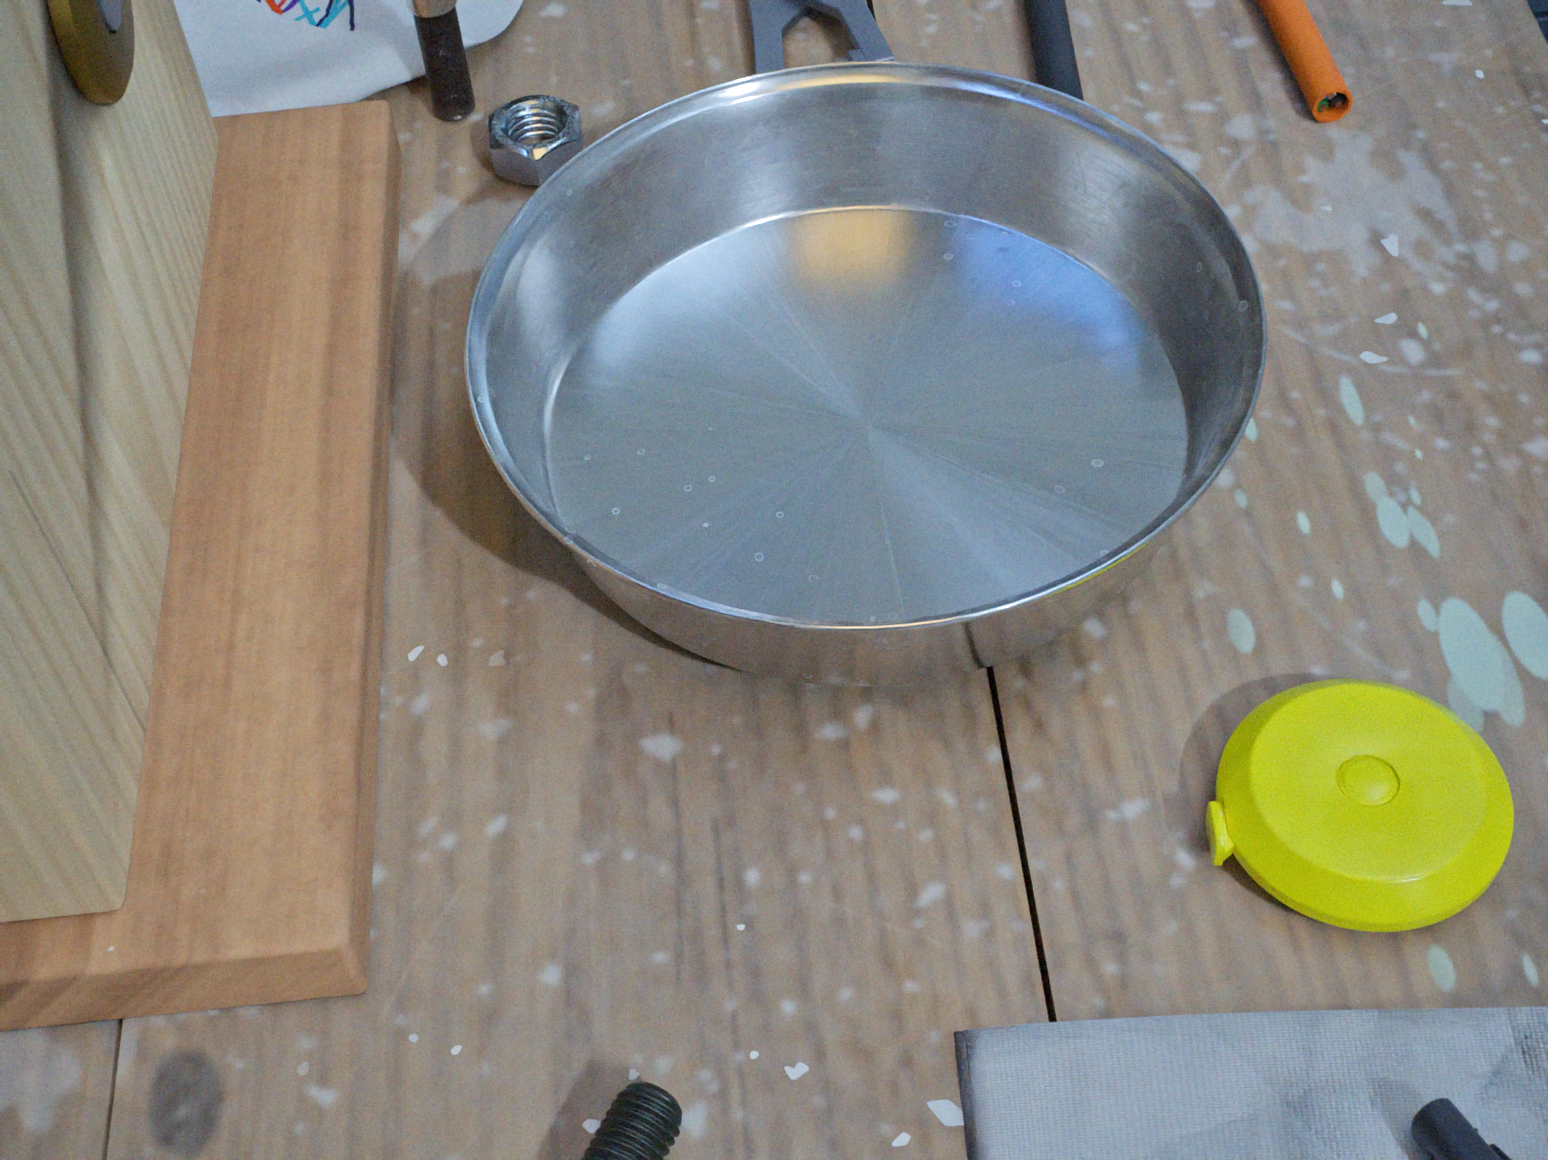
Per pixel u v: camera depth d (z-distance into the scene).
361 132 0.486
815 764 0.394
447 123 0.515
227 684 0.390
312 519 0.414
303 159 0.481
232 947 0.356
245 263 0.461
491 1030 0.364
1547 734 0.389
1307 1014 0.354
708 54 0.525
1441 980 0.360
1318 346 0.453
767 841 0.384
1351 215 0.477
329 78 0.514
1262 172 0.487
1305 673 0.400
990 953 0.368
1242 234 0.475
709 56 0.525
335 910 0.359
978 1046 0.355
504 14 0.535
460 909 0.379
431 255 0.486
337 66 0.517
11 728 0.320
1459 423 0.437
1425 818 0.364
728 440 0.429
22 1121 0.359
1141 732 0.394
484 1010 0.366
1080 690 0.401
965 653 0.380
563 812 0.391
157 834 0.371
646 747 0.398
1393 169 0.485
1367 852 0.361
